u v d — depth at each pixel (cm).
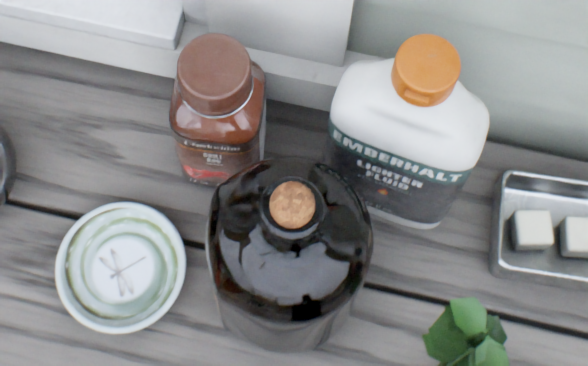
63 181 76.9
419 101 55.0
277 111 79.4
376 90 59.3
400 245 74.5
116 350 71.2
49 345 71.4
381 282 73.3
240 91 62.6
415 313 72.2
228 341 71.4
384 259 74.0
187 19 72.5
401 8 64.2
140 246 73.7
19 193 76.5
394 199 70.0
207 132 69.6
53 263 74.0
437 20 65.4
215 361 70.8
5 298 72.9
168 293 71.3
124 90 80.3
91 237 73.7
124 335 71.6
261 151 72.7
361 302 72.6
